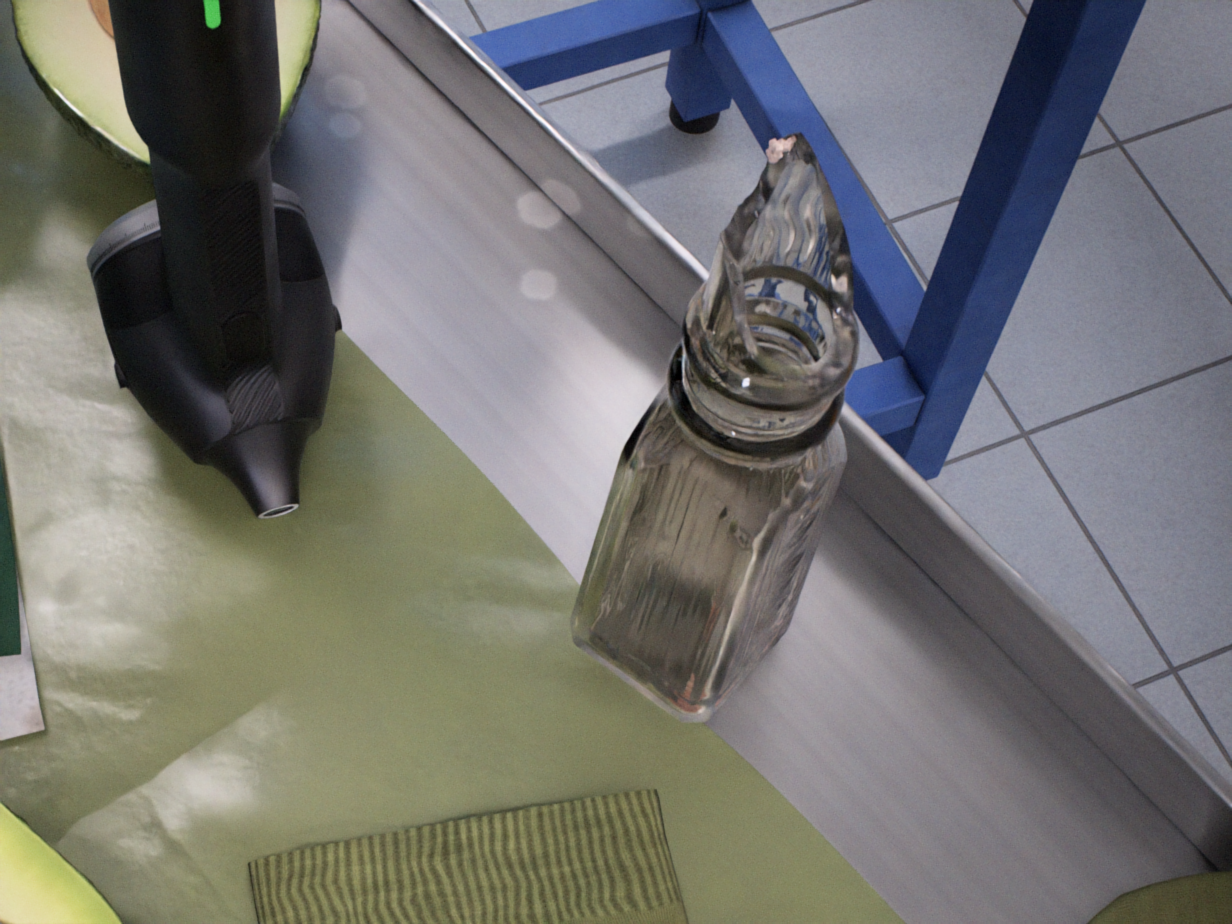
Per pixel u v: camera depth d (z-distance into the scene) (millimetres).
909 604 443
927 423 1334
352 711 432
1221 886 404
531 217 487
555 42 1430
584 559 449
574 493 455
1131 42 1602
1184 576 1403
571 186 476
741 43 1428
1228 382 1468
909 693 434
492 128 492
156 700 434
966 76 1589
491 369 469
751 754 429
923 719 431
